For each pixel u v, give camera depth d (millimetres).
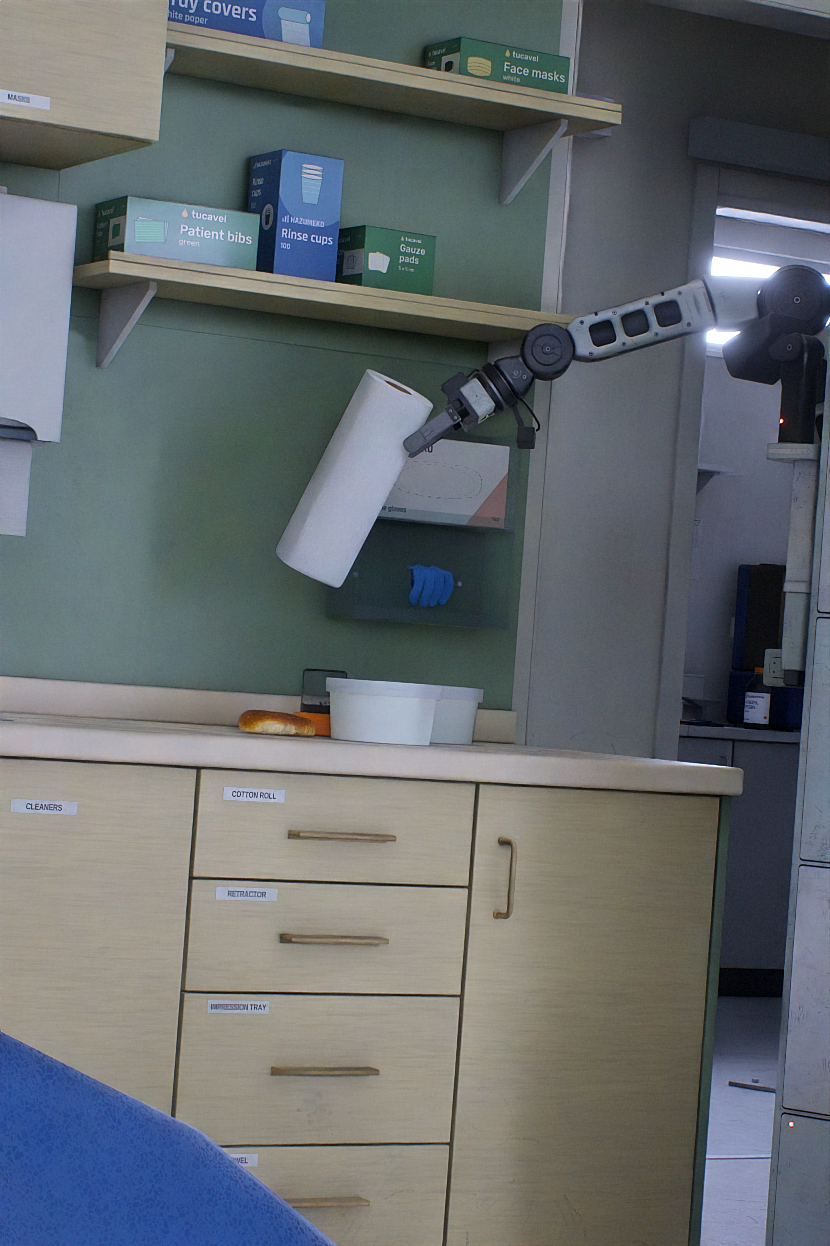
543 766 4030
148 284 4234
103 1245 574
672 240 6559
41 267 4210
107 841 3753
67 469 4353
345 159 4560
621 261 6497
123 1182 582
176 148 4426
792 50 6702
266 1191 607
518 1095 4047
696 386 6580
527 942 4049
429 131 4628
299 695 4540
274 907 3866
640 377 6526
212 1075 3829
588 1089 4100
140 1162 586
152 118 4041
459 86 4430
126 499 4399
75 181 4351
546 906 4062
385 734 4080
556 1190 4079
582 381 6456
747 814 10379
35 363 4209
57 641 4351
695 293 4191
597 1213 4111
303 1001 3889
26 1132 572
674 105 6555
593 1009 4101
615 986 4118
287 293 4301
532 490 4731
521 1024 4047
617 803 4113
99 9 4002
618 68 6484
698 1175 4189
